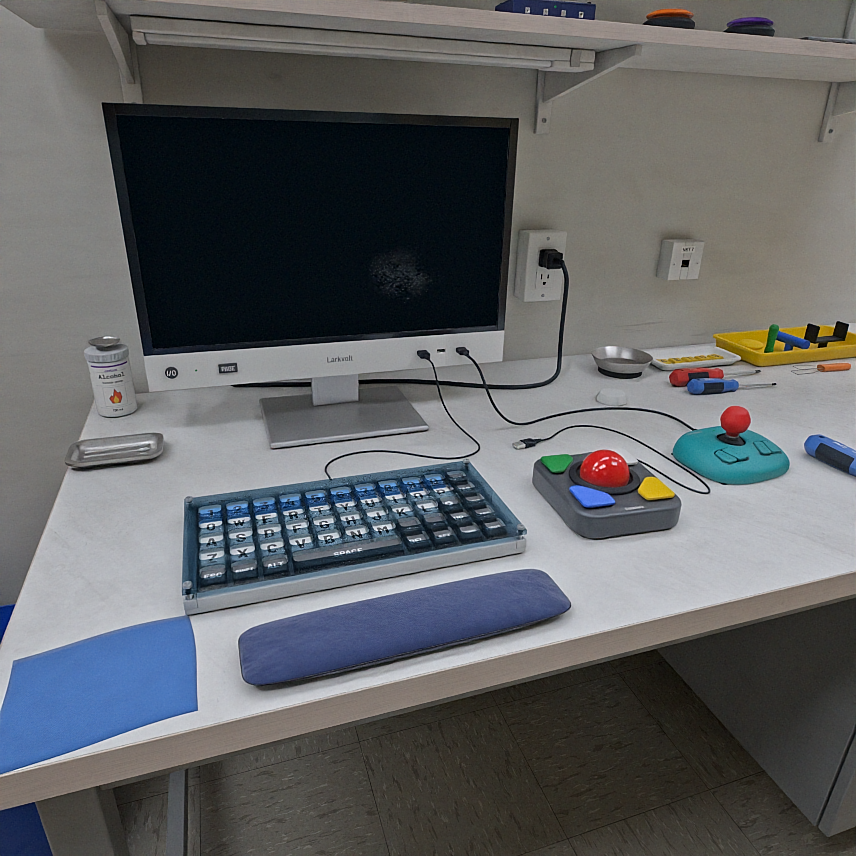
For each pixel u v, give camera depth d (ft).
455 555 2.017
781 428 3.106
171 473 2.552
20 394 3.149
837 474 2.679
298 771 4.050
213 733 1.479
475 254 2.969
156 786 3.934
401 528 2.111
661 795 3.959
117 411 3.021
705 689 3.770
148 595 1.877
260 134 2.492
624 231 3.870
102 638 1.711
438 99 3.236
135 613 1.805
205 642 1.709
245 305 2.727
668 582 1.990
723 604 1.908
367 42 2.502
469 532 2.099
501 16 2.356
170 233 2.527
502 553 2.077
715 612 1.911
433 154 2.732
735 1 3.532
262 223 2.621
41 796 1.395
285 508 2.213
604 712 4.526
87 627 1.750
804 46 2.797
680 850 3.653
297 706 1.529
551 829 3.747
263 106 3.000
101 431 2.893
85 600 1.850
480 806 3.866
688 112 3.701
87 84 2.755
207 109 2.393
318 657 1.590
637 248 3.945
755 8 3.585
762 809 3.891
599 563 2.072
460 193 2.835
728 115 3.790
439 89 3.219
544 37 2.512
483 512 2.214
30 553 3.475
